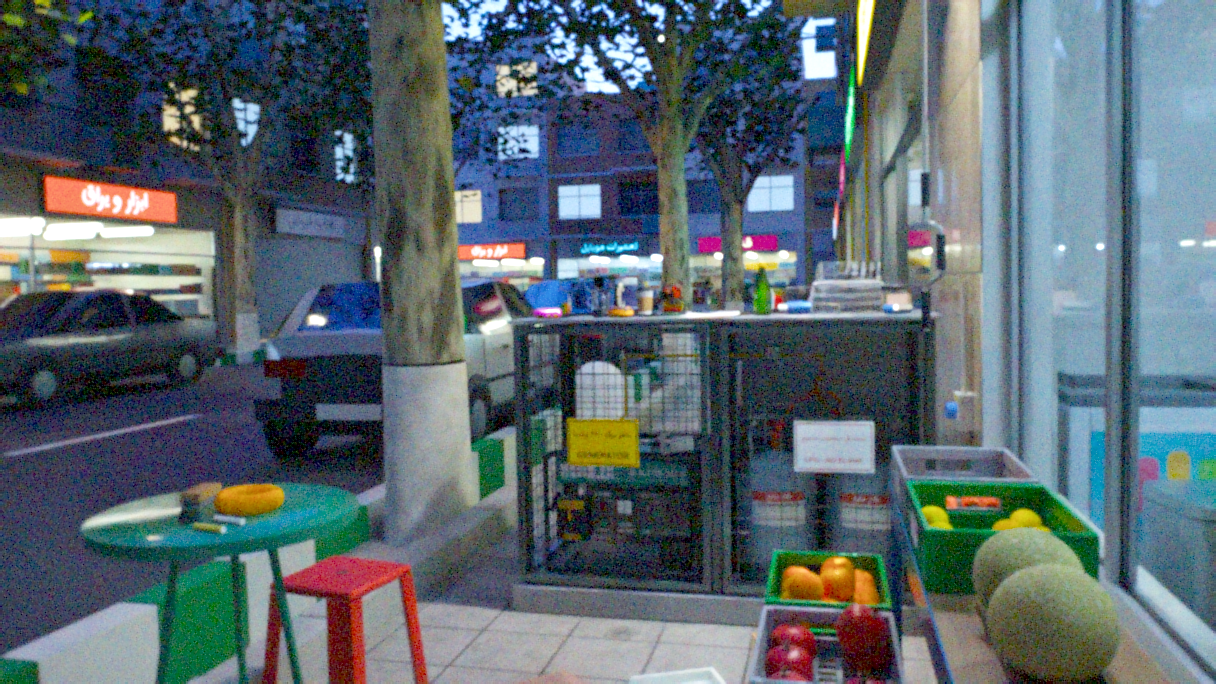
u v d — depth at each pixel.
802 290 3.345
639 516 3.374
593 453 3.259
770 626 1.809
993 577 1.222
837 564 2.020
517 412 3.321
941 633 1.246
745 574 3.383
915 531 1.553
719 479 3.190
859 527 3.190
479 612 3.361
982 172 2.600
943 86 3.384
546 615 3.317
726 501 3.160
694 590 3.202
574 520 3.447
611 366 5.513
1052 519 1.617
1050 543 1.217
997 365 2.617
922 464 2.114
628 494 3.379
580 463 3.272
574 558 3.557
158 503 2.033
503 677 2.789
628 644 3.030
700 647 2.990
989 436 2.631
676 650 2.969
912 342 3.543
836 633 1.674
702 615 3.198
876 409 3.640
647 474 3.367
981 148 2.597
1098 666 1.027
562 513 3.456
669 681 2.476
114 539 1.734
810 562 2.181
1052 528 1.622
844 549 3.231
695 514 3.465
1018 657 1.056
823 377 3.681
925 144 2.635
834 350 3.666
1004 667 1.114
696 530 3.202
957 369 3.105
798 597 1.909
